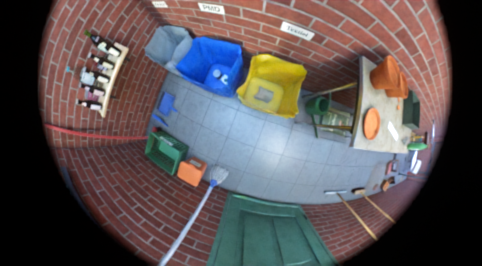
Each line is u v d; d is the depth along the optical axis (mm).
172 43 1148
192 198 634
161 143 1082
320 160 995
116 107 667
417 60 154
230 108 1190
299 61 758
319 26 425
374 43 313
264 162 1031
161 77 1222
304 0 347
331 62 604
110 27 451
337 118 1033
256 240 329
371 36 299
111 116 611
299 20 449
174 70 902
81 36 233
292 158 1028
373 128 306
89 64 354
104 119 530
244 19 582
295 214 655
